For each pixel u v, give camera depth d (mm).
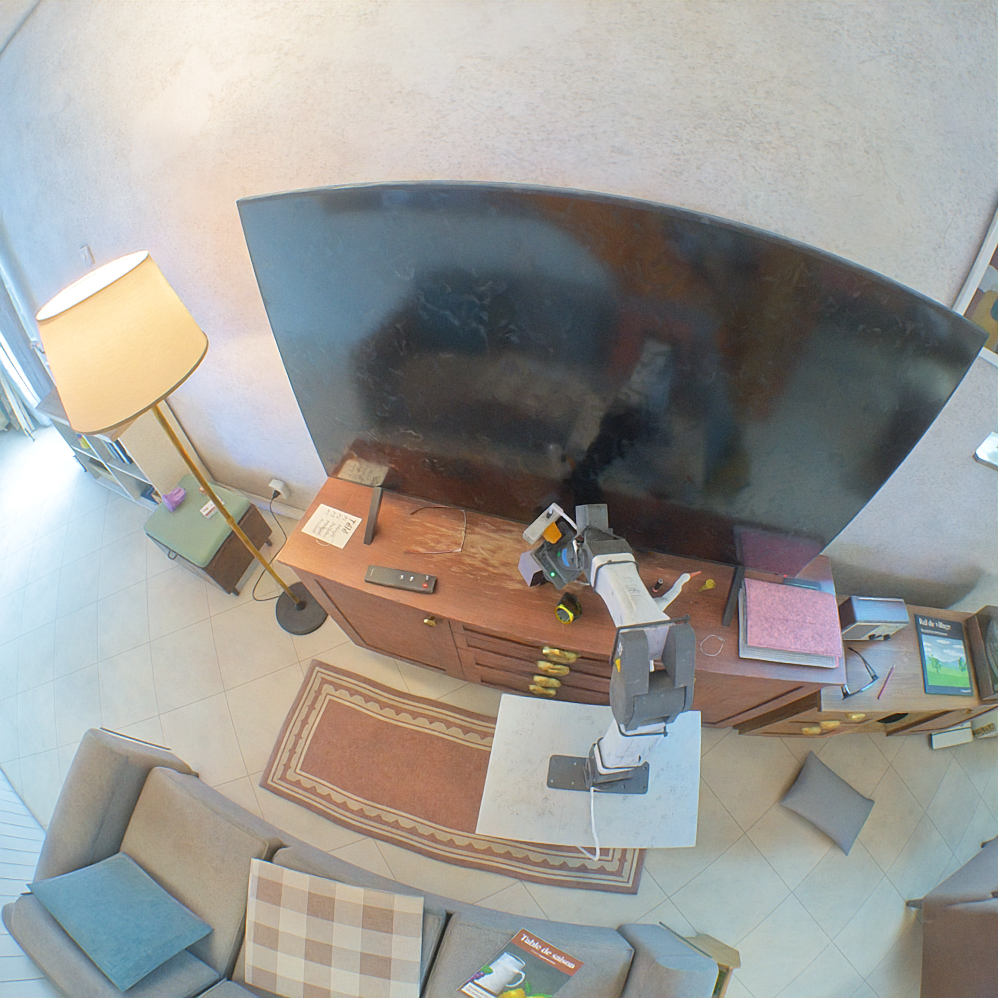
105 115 598
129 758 780
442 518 1089
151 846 656
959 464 817
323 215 528
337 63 557
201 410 1599
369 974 534
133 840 646
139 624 1562
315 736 1362
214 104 621
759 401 582
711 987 415
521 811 628
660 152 604
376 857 1071
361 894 707
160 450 1635
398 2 451
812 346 489
